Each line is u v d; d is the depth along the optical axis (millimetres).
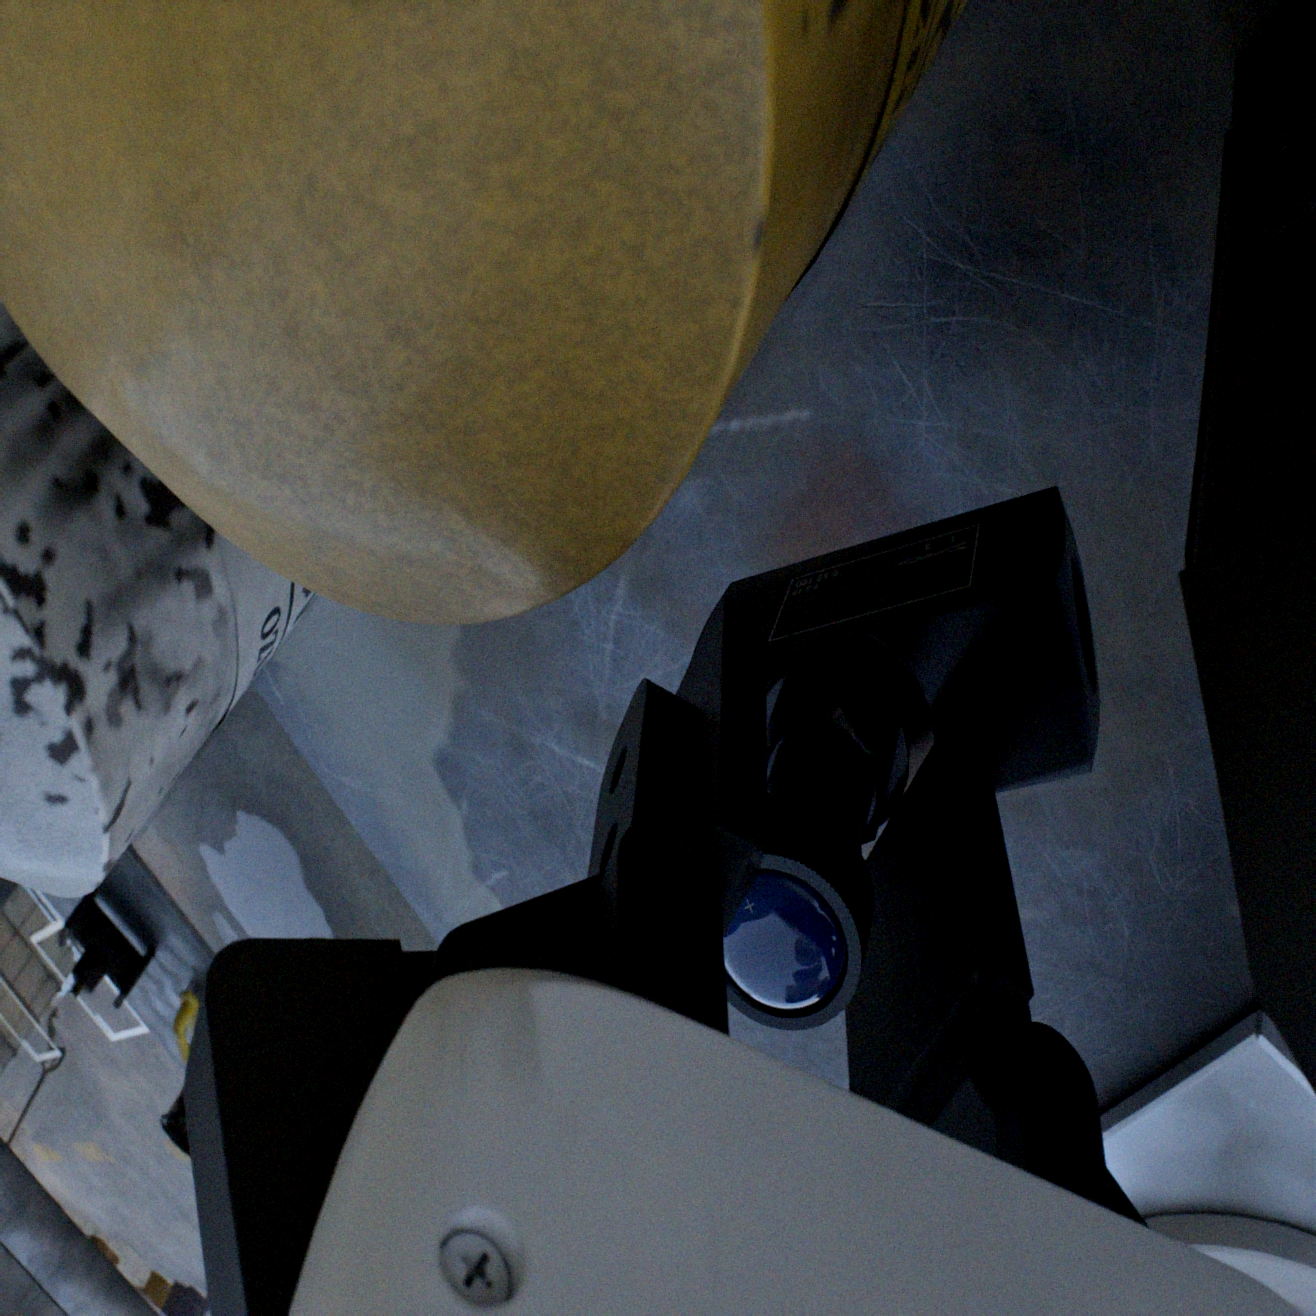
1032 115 196
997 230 209
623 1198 77
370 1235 70
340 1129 95
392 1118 76
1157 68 182
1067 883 283
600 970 115
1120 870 274
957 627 168
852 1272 81
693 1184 80
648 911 117
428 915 429
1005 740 172
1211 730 96
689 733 149
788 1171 84
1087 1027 306
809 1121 88
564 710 334
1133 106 187
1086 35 184
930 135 206
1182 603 231
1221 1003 280
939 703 173
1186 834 259
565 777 350
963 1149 94
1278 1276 295
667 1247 76
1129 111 188
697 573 285
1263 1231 298
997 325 219
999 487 237
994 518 184
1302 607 91
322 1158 92
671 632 299
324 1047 99
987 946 139
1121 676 246
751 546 274
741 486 266
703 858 126
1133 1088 311
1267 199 125
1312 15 158
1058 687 166
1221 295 128
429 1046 80
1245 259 128
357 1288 67
